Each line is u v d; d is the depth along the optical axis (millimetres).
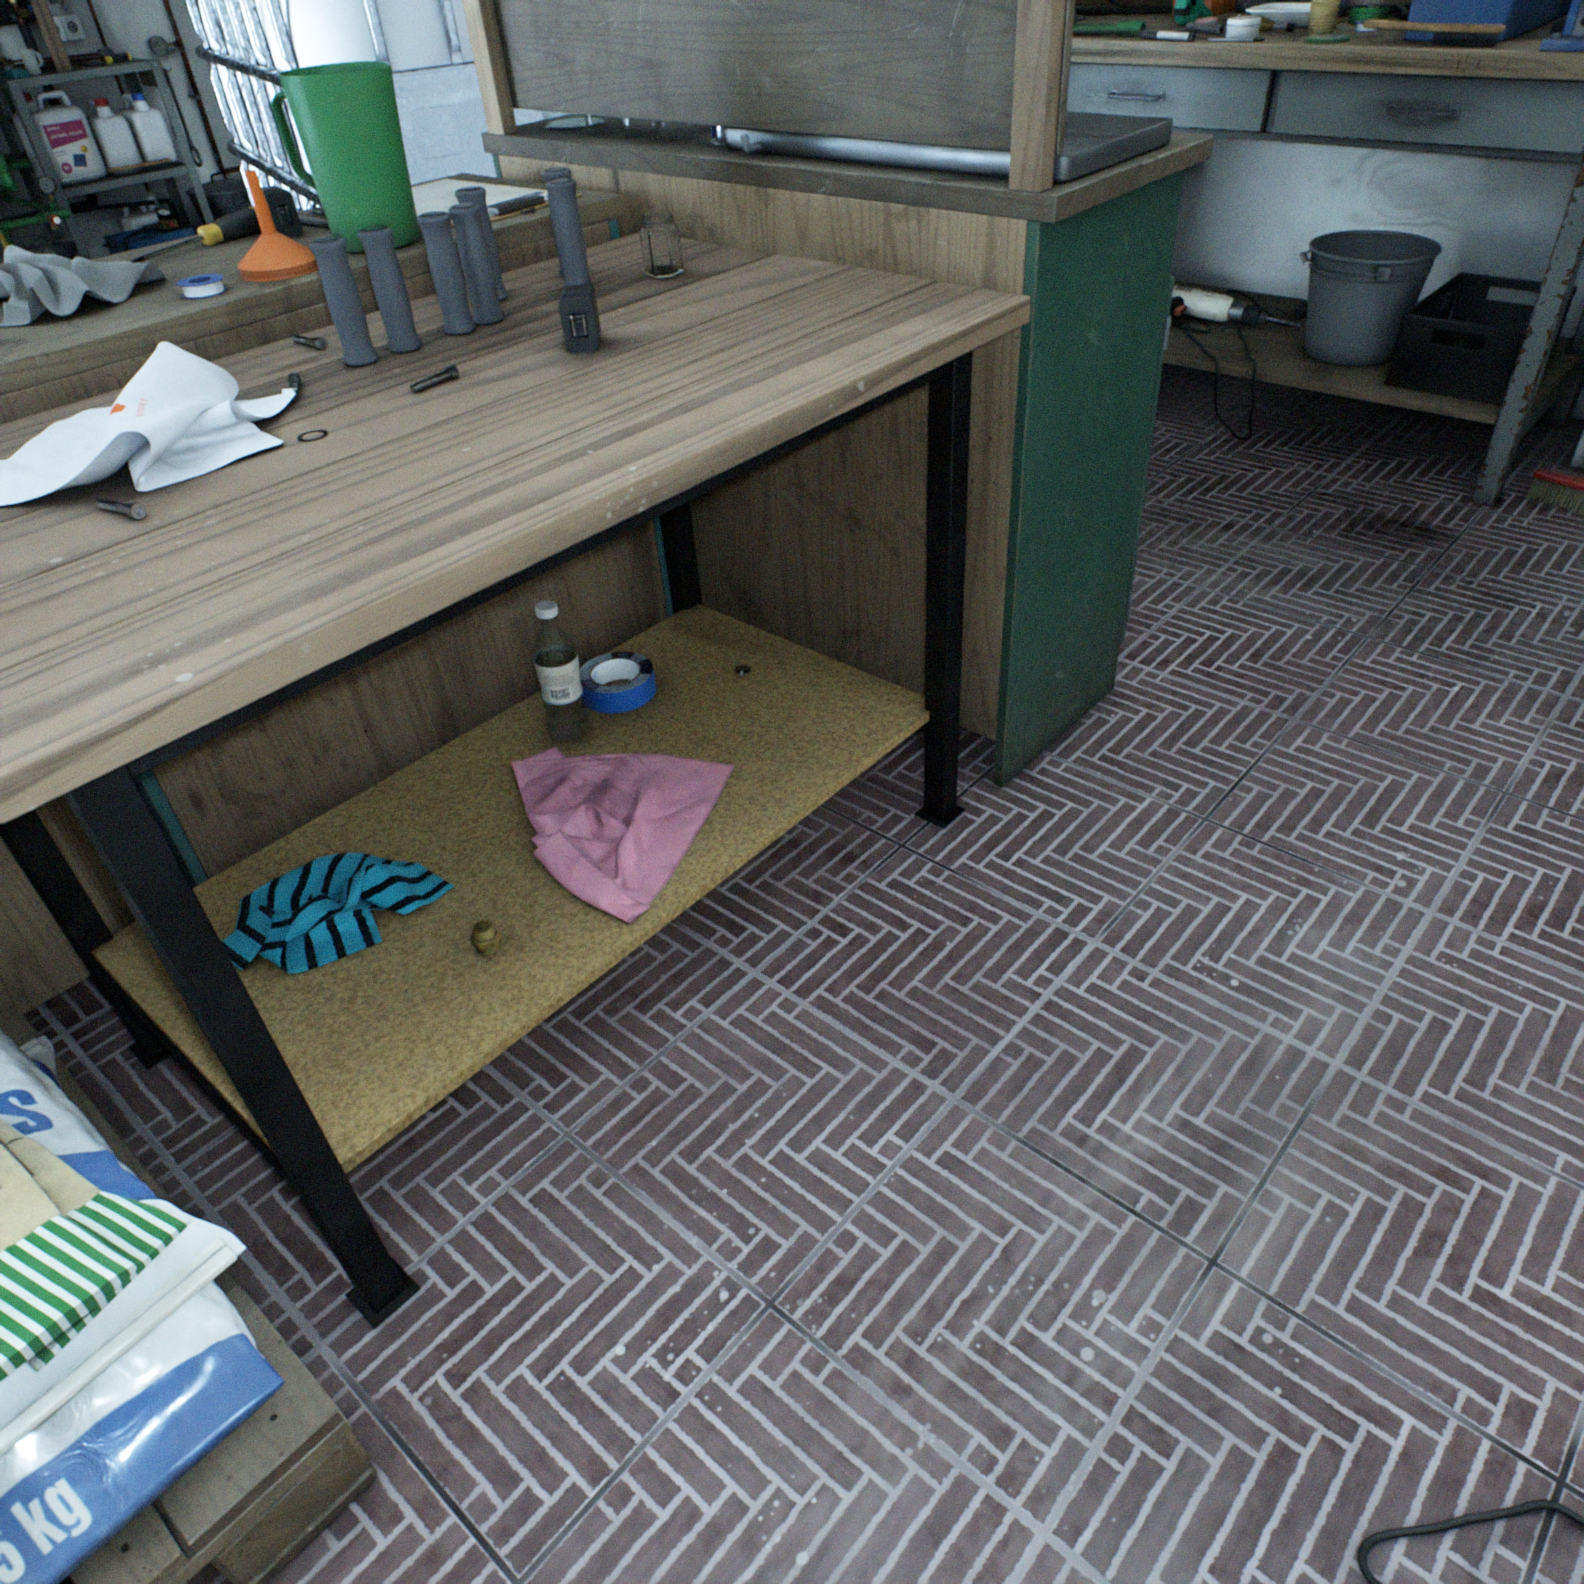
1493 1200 1294
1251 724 2021
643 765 1676
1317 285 2756
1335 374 2770
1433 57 2232
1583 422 2955
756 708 1776
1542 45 2117
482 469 1057
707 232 1731
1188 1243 1275
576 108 1820
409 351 1345
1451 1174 1322
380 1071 1264
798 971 1625
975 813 1874
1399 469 2798
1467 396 2596
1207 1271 1249
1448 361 2586
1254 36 2491
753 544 2026
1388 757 1927
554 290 1524
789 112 1564
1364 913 1651
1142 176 1476
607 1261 1298
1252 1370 1165
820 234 1596
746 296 1447
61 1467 901
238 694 812
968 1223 1309
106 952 1435
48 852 1352
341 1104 1232
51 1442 904
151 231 5085
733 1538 1073
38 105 4552
